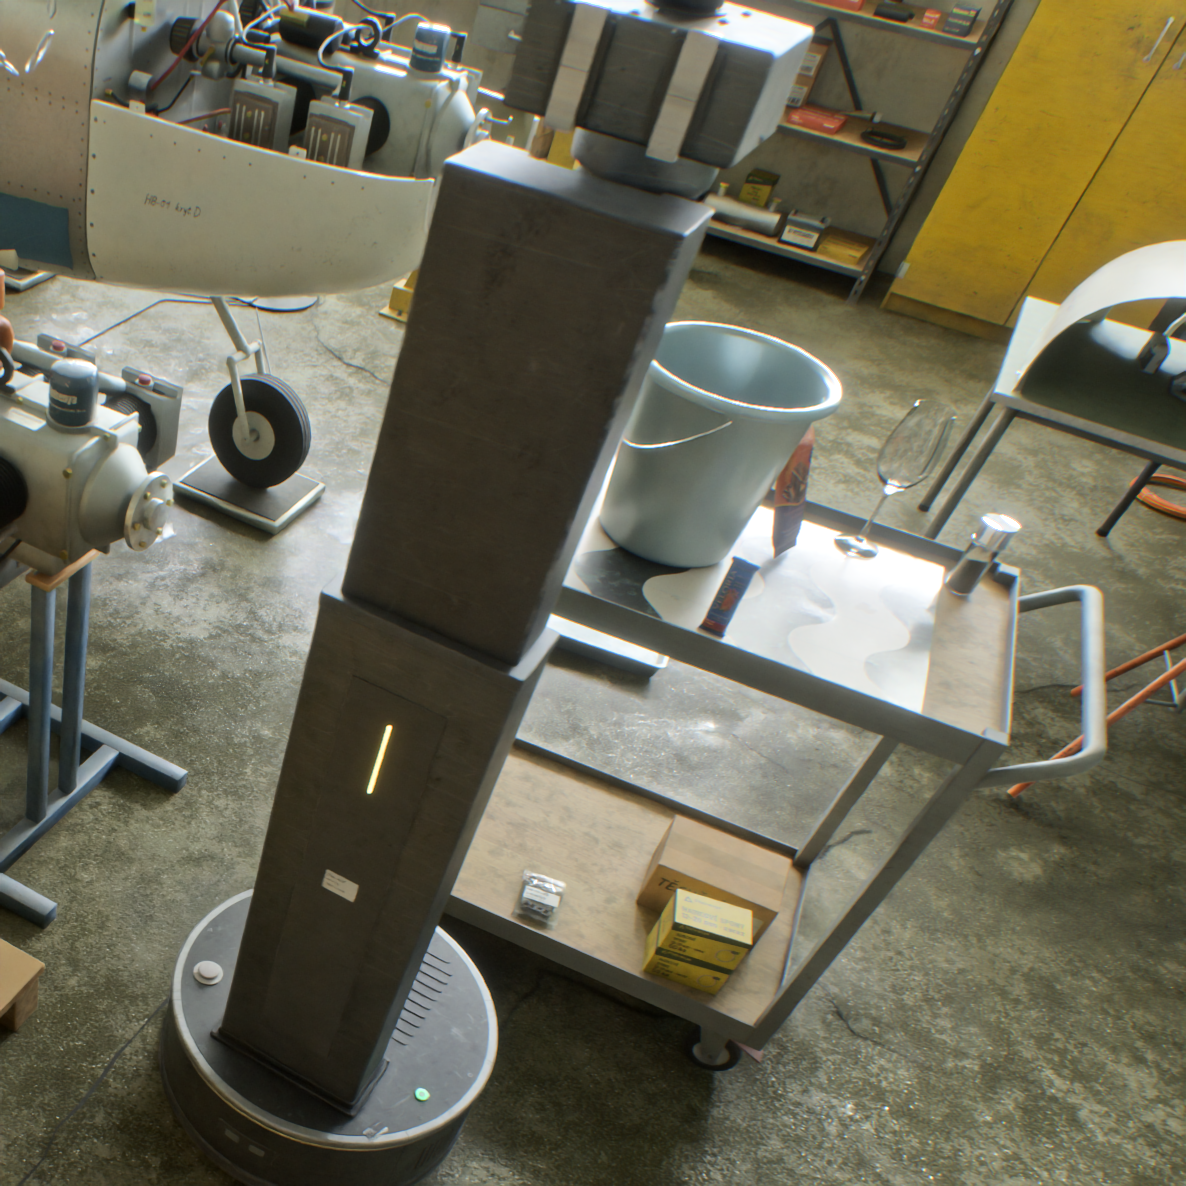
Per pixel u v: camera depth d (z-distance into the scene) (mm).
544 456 1084
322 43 2600
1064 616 3490
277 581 3191
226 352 4085
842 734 2996
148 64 2660
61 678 2827
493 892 2270
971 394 4501
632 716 2957
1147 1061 2378
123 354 3995
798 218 4966
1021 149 4462
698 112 950
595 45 959
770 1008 2051
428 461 1147
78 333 4065
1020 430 4329
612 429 1054
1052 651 3356
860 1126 2201
